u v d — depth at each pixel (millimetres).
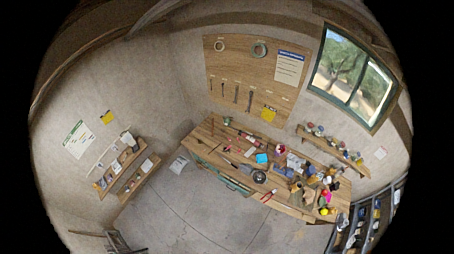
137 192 1532
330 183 730
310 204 680
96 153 747
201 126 1391
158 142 1682
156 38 860
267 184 895
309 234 886
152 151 1627
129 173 1301
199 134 1309
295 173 924
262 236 1085
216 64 967
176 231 1169
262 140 1216
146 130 1388
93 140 688
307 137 775
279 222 1192
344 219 348
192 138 1275
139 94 1079
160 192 1592
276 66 669
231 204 1486
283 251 819
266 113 1029
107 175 811
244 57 768
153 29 750
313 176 770
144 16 296
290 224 1124
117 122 944
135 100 1064
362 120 401
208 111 1633
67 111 302
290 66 602
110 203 969
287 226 1114
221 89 1166
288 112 868
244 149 1154
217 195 1592
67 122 324
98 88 587
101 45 354
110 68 614
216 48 802
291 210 1117
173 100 1608
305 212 646
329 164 857
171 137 1917
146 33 720
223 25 644
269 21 455
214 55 901
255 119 1208
